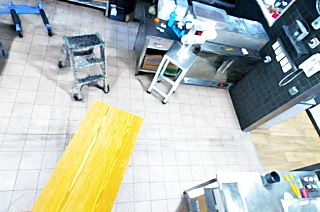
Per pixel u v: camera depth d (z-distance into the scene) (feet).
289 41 9.465
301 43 8.614
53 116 8.869
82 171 5.144
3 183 7.211
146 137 9.749
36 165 7.772
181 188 9.064
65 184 4.895
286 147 12.316
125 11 13.580
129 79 11.164
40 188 7.459
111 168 5.395
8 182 7.266
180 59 8.825
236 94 12.498
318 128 13.789
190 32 9.440
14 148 7.830
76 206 4.749
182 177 9.329
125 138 5.929
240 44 10.444
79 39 8.215
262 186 6.932
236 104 12.432
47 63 10.063
